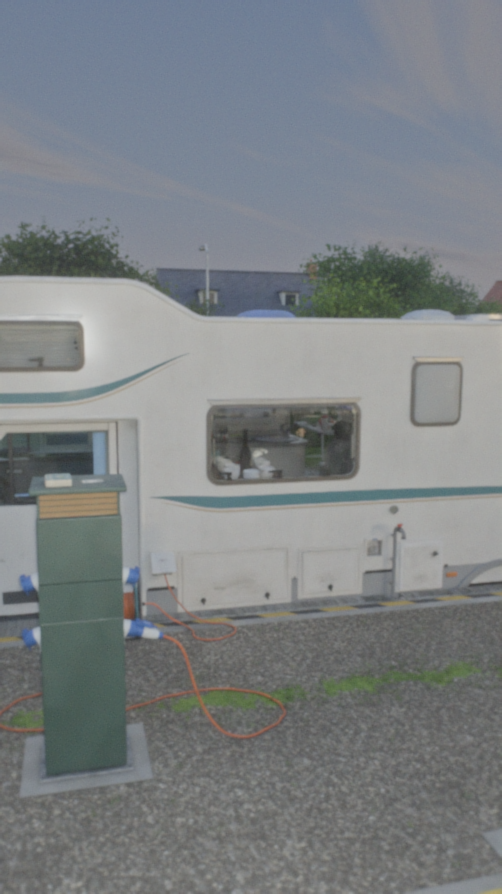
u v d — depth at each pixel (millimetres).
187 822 2725
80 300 4417
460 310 45678
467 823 2726
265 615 4781
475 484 5282
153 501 4707
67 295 4394
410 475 5141
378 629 4558
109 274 39904
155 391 4609
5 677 3888
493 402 5222
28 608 4733
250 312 5889
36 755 3151
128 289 4478
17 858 2532
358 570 5143
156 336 4561
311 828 2694
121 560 2929
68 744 2984
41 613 2879
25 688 3767
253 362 4740
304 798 2870
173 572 4650
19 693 3713
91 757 3017
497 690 3767
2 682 3832
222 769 3062
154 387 4603
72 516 2871
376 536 5143
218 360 4681
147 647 4276
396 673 3955
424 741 3283
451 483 5232
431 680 3875
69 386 4473
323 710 3555
